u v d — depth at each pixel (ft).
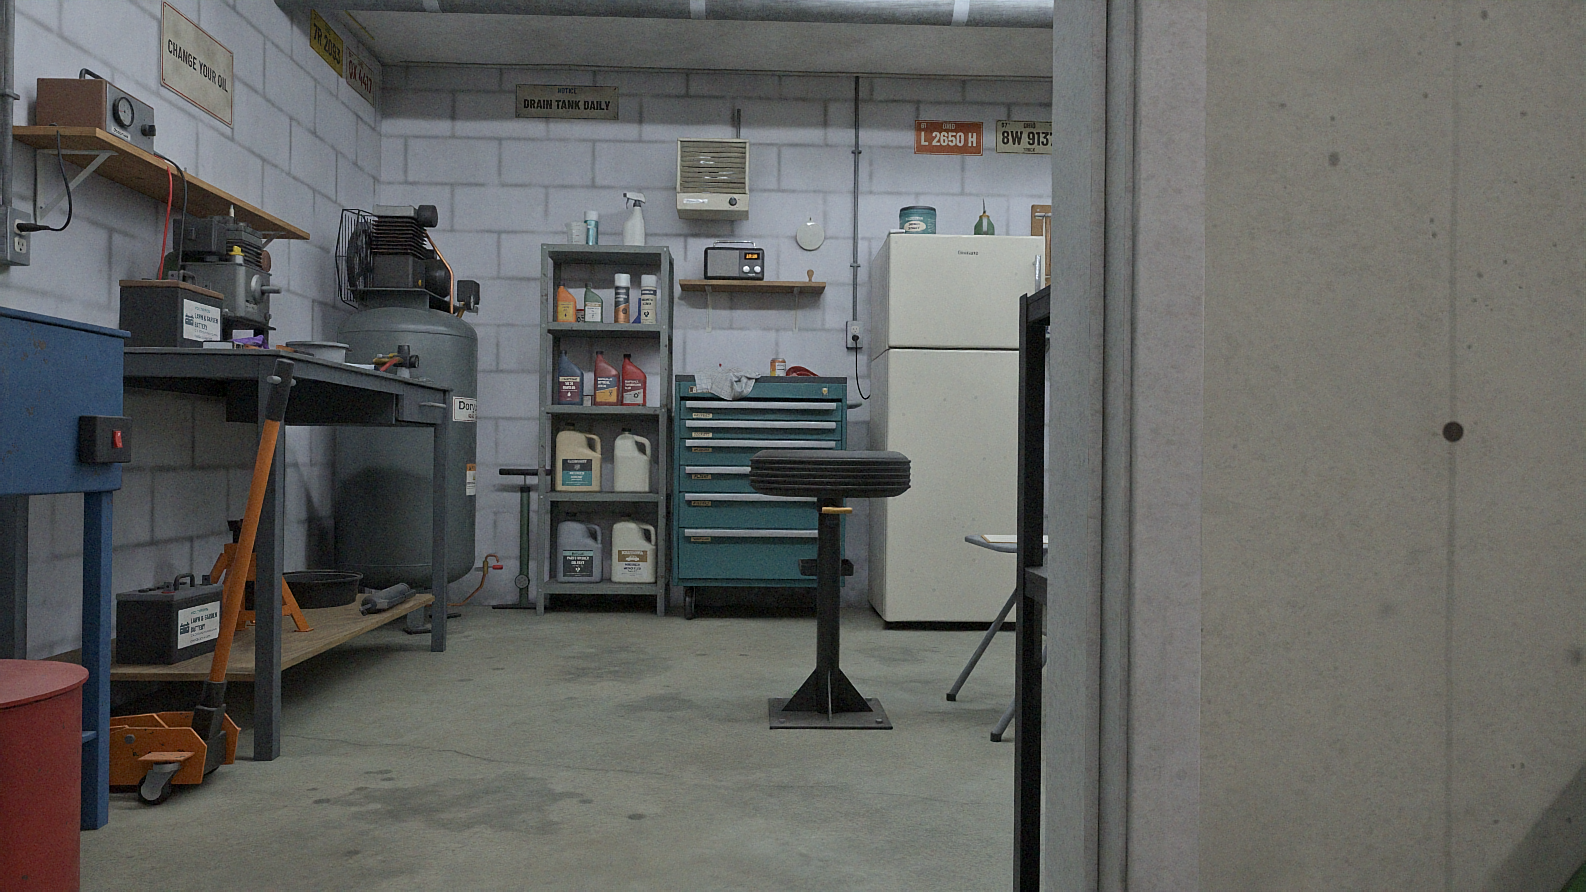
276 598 7.417
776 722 8.502
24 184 7.703
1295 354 2.636
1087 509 2.763
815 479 8.239
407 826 6.125
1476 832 2.648
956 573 13.131
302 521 12.525
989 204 15.312
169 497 9.665
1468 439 2.651
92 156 7.999
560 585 14.203
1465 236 2.652
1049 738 3.226
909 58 14.495
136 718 6.885
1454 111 2.652
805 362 15.208
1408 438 2.645
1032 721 4.669
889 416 13.113
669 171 15.147
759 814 6.399
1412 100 2.649
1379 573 2.641
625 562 14.444
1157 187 2.583
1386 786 2.640
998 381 13.158
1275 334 2.634
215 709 6.712
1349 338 2.641
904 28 13.481
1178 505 2.577
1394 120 2.647
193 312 7.792
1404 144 2.647
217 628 8.164
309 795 6.655
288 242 12.064
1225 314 2.630
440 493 11.446
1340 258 2.641
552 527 15.040
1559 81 2.662
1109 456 2.712
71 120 7.695
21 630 7.385
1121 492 2.622
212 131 10.352
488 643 12.005
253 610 8.759
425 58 14.700
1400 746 2.642
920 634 12.948
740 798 6.693
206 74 10.211
